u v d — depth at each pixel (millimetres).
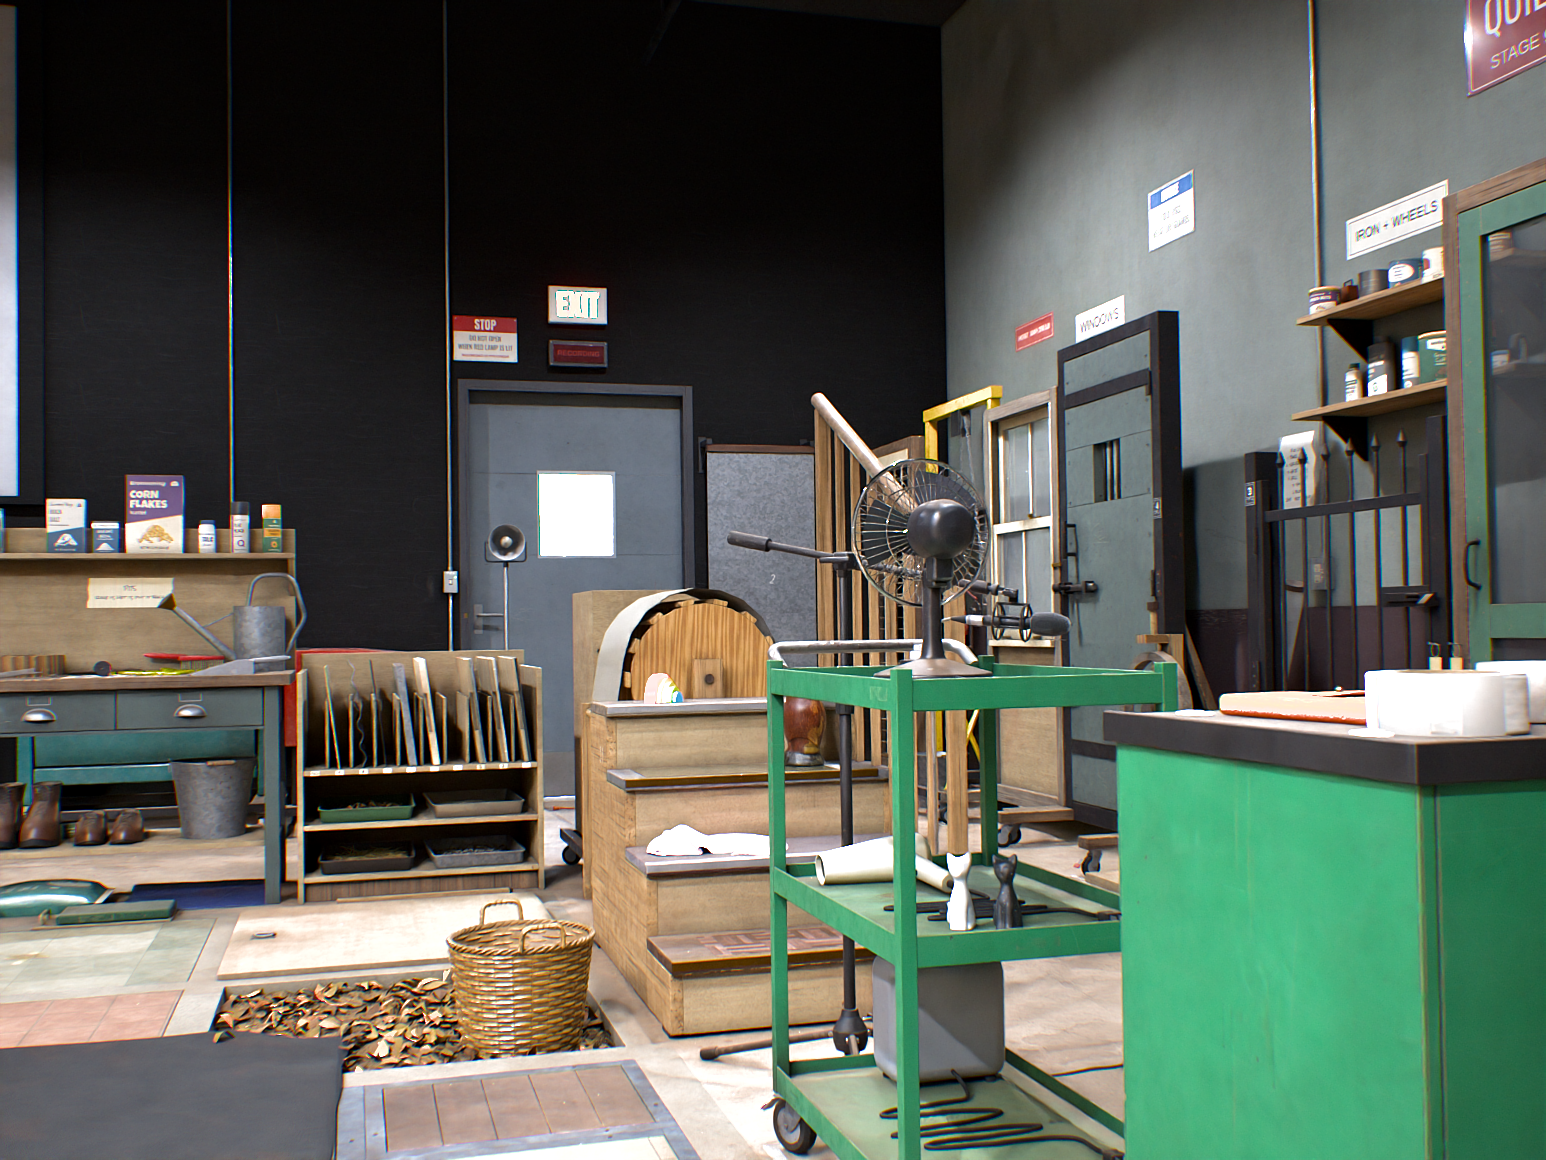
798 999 3438
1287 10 5559
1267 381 5698
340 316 7795
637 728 4200
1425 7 4849
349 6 7852
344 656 5703
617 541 8264
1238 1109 1248
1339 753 1107
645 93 8286
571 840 5577
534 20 8124
